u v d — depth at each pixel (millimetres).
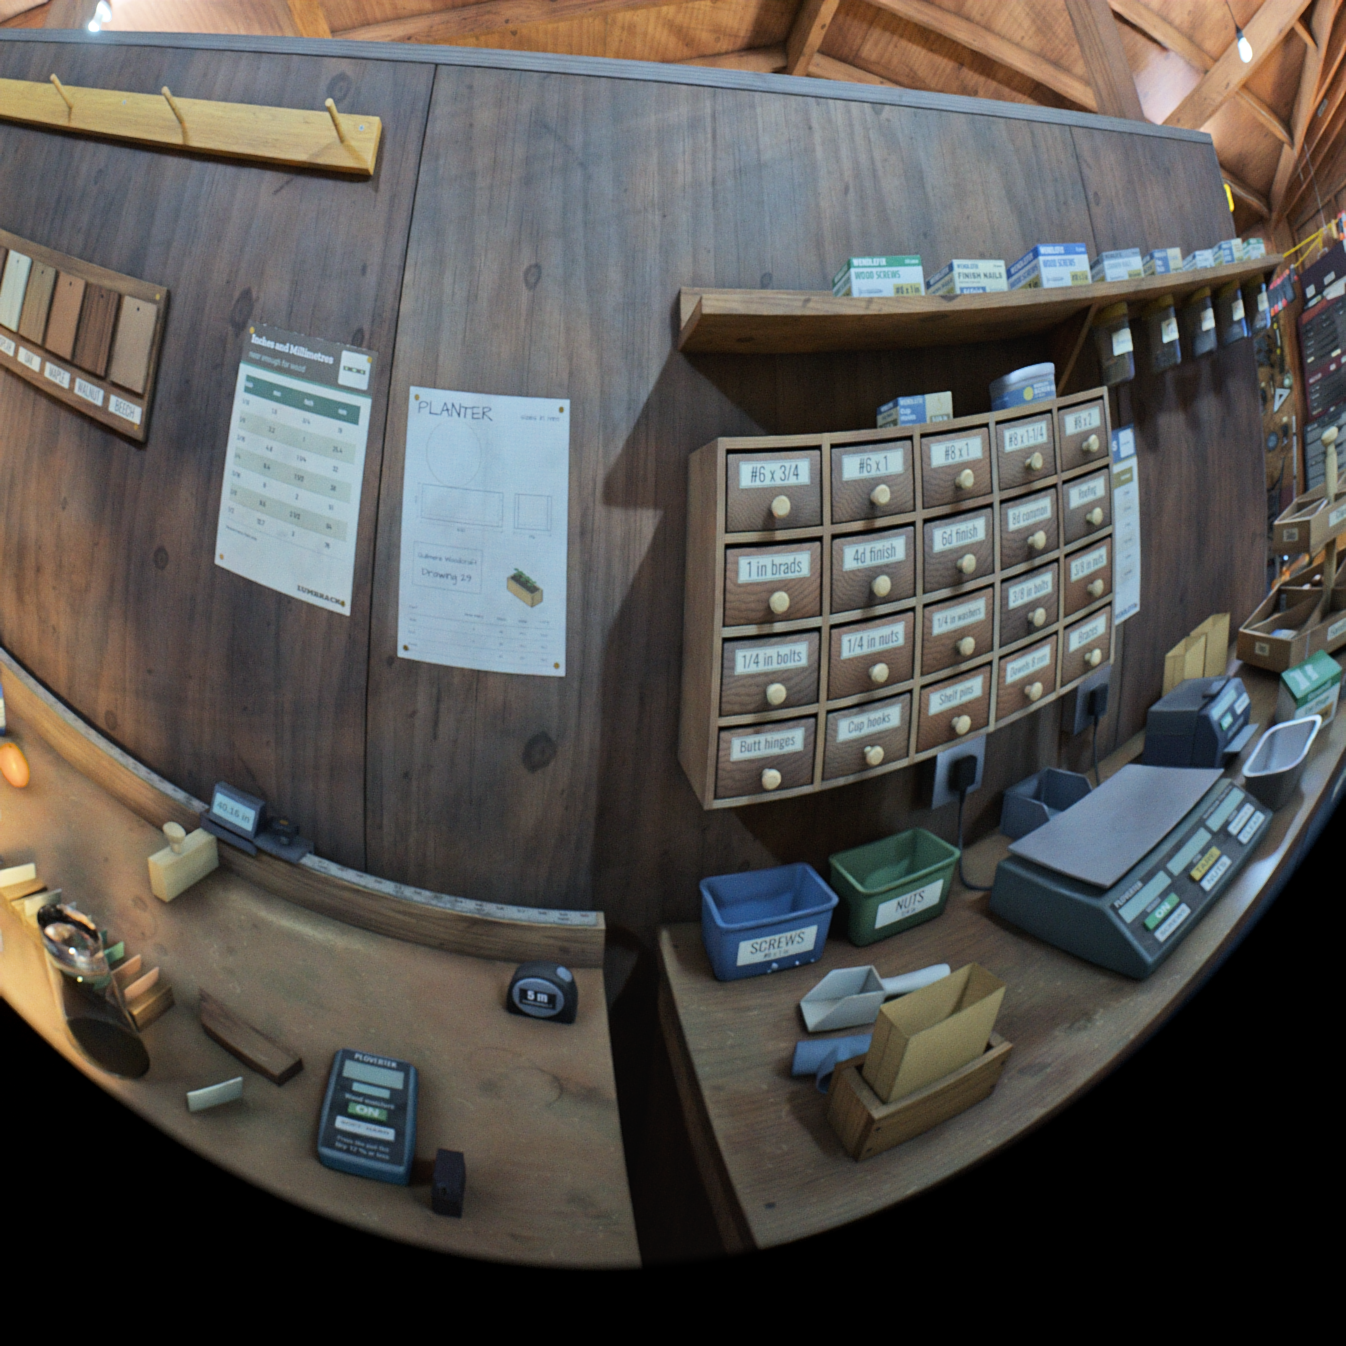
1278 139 2315
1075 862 218
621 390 757
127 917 170
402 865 455
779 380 769
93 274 735
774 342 738
